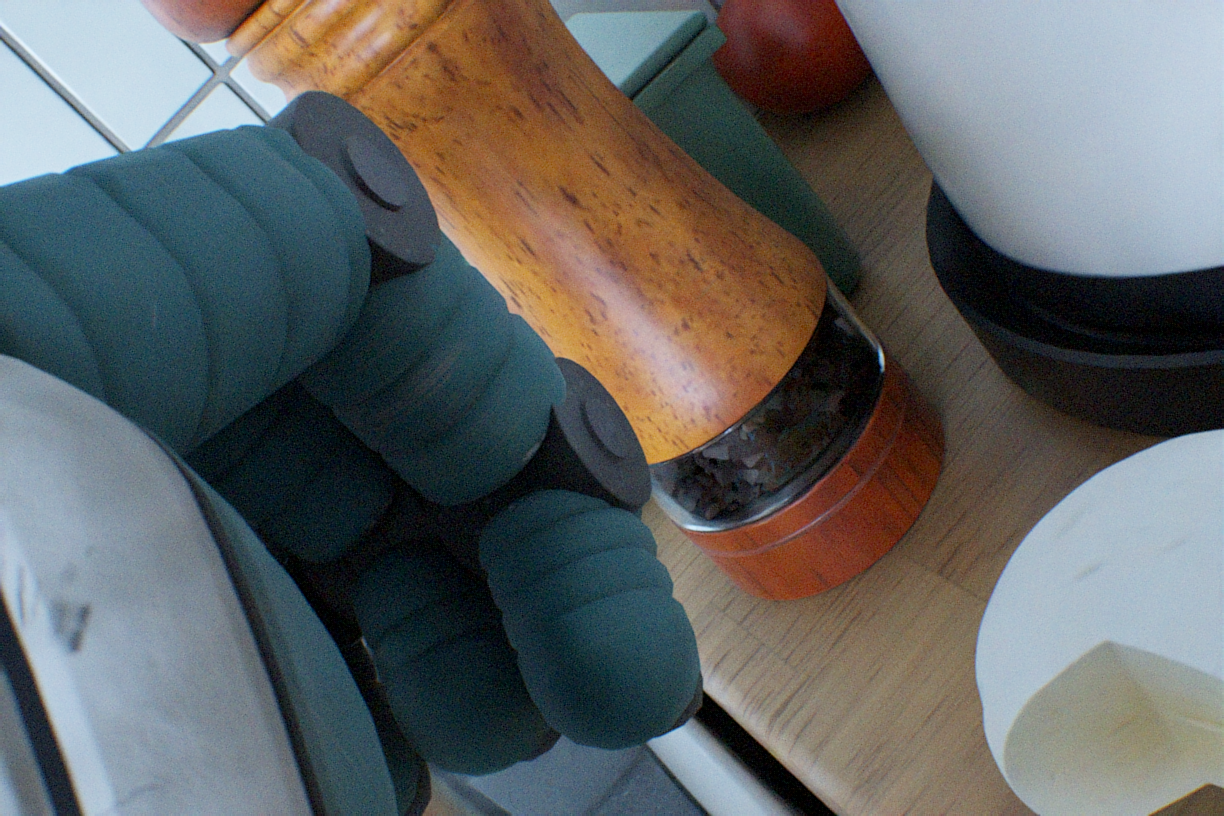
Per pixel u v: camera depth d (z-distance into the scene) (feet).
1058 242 0.679
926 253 1.027
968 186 0.719
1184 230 0.605
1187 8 0.517
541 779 0.925
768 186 0.993
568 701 0.280
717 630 0.878
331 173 0.248
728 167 0.975
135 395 0.167
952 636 0.718
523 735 0.317
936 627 0.732
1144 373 0.656
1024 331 0.752
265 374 0.215
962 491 0.799
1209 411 0.648
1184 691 0.463
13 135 1.163
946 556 0.768
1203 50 0.527
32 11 1.137
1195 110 0.550
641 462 0.323
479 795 0.770
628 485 0.307
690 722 0.869
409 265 0.264
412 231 0.271
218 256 0.194
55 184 0.174
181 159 0.207
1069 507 0.548
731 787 0.791
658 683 0.280
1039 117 0.609
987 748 0.644
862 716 0.725
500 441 0.286
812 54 1.249
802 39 1.242
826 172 1.268
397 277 0.267
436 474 0.289
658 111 0.941
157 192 0.193
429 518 0.307
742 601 0.882
